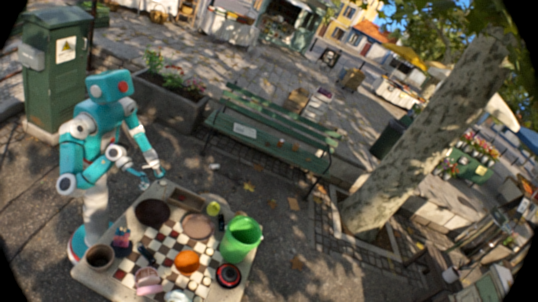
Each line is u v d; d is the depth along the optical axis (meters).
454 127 2.169
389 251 2.934
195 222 1.325
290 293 2.004
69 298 1.322
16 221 1.485
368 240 2.921
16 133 2.024
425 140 2.340
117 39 4.530
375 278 2.496
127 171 0.848
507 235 2.409
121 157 0.842
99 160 0.824
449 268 2.275
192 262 1.134
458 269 2.224
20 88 2.320
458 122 2.139
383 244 2.996
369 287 2.369
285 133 3.311
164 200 1.359
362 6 3.207
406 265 2.774
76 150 0.849
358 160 3.448
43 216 1.624
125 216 1.185
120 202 2.018
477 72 1.952
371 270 2.569
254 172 3.087
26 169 1.824
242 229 1.299
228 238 1.150
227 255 1.200
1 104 2.024
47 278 1.338
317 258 2.417
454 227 3.712
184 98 2.818
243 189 2.766
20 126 2.112
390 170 2.638
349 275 2.399
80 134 0.868
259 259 2.150
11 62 2.556
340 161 3.395
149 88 2.781
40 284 1.285
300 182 3.328
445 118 2.190
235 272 1.111
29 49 1.587
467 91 2.032
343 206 3.145
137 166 2.400
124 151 0.874
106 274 0.943
